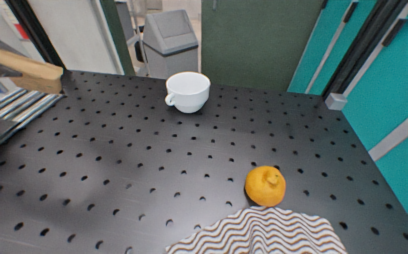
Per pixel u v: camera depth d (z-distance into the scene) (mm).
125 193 333
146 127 463
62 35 1525
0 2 1240
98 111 511
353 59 457
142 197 327
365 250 272
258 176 294
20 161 381
